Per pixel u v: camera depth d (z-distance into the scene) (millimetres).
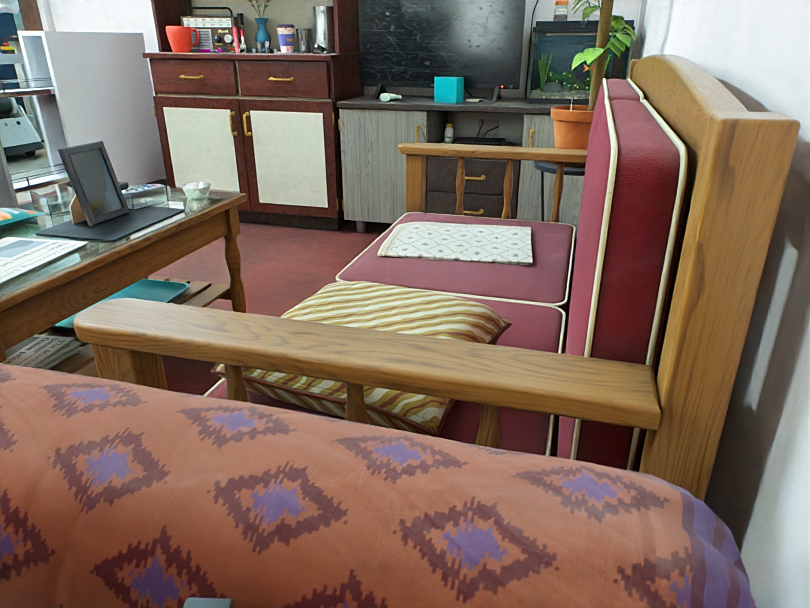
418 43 2650
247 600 314
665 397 503
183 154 2943
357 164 2707
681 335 478
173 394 430
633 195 524
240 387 655
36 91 2570
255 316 665
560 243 1518
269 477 346
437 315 880
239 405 415
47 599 346
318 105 2660
